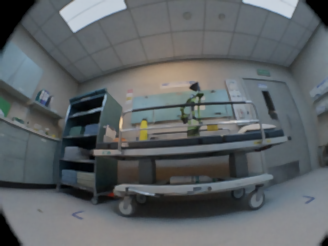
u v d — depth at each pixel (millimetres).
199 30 1619
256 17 1133
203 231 632
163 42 1885
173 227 736
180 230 682
